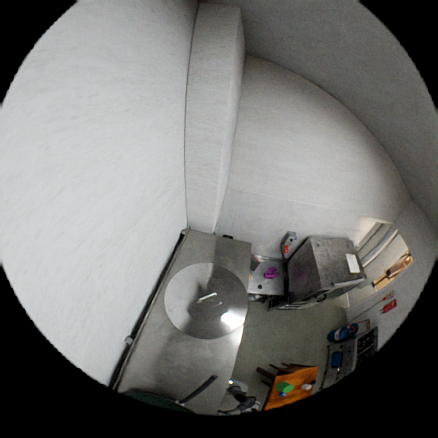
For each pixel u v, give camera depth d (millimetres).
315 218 1368
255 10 225
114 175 260
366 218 1160
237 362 863
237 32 320
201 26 306
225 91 456
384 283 1194
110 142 227
